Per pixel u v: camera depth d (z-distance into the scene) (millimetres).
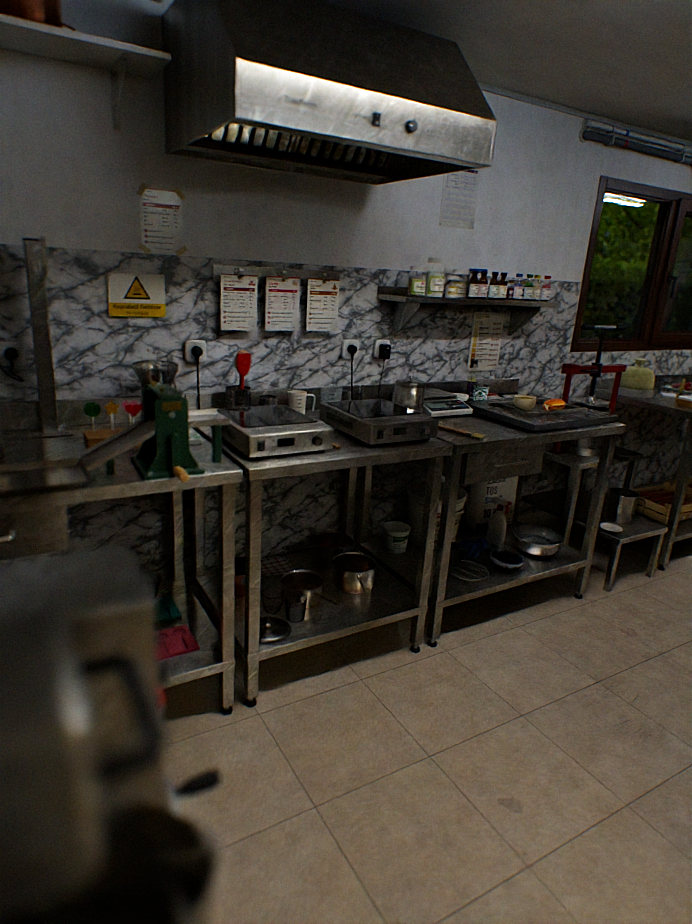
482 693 2232
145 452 1779
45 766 334
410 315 2602
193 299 2253
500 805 1758
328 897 1471
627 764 1939
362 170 2336
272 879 1506
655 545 3161
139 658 659
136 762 379
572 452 3190
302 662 2346
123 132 1982
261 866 1537
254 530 1886
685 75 2363
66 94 1874
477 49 2225
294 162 2194
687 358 4001
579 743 2016
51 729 337
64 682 374
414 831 1659
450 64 1926
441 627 2638
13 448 1845
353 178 2409
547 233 3052
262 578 2522
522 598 2921
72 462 1728
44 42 1688
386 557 2777
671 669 2441
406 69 1791
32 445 1885
